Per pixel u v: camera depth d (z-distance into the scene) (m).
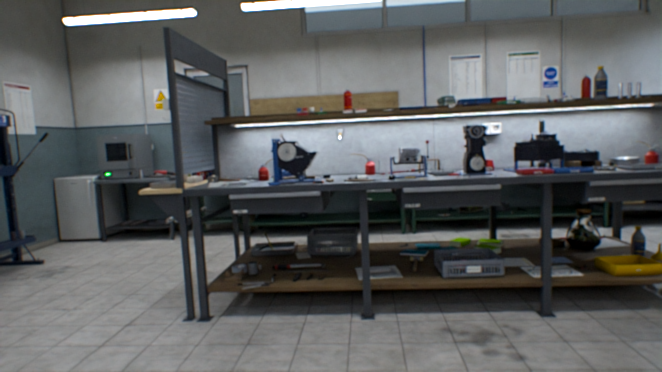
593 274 2.851
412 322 2.768
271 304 3.193
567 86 5.638
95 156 6.231
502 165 3.266
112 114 6.145
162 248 5.160
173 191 2.874
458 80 5.731
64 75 6.027
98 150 5.656
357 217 5.585
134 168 5.688
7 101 5.039
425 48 5.723
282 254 3.713
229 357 2.423
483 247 3.506
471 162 2.826
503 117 3.228
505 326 2.648
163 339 2.692
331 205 6.043
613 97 3.160
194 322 2.931
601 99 3.052
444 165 3.299
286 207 2.801
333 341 2.557
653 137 3.163
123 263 4.556
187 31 5.940
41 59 5.605
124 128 6.154
